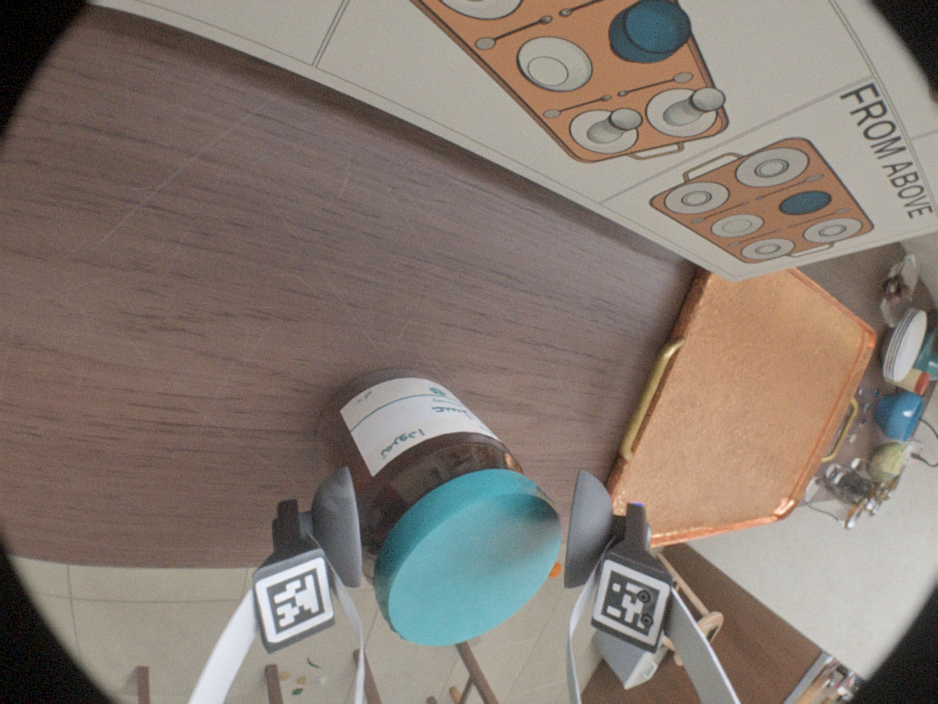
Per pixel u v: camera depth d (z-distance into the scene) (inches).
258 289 7.62
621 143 7.40
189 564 8.54
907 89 5.21
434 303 9.33
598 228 10.78
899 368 24.52
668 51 5.47
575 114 6.82
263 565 4.22
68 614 37.60
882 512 60.46
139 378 7.11
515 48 5.67
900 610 53.86
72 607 37.76
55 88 5.23
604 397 12.92
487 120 7.09
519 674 80.93
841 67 5.21
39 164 5.47
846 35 4.69
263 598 4.14
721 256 11.32
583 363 12.05
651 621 4.35
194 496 8.18
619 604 4.58
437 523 5.51
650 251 11.89
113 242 6.33
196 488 8.15
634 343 12.78
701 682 3.55
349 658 57.98
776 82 5.70
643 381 13.56
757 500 21.10
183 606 43.86
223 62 6.26
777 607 69.82
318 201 7.63
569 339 11.51
